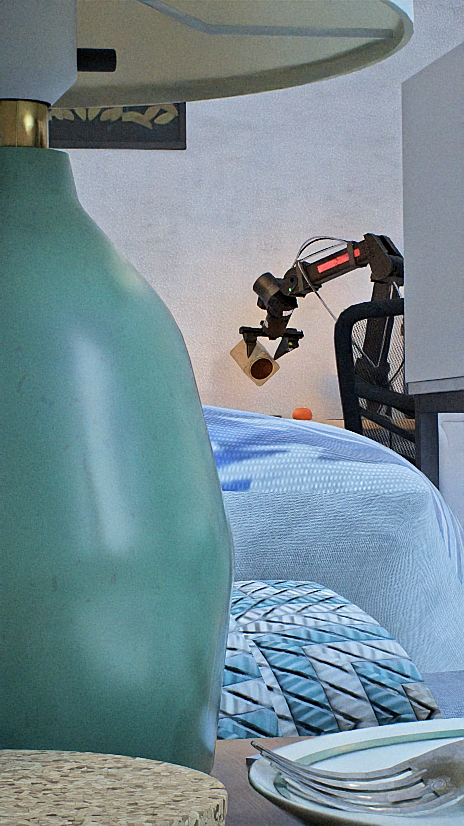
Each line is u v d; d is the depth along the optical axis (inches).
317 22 25.99
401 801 20.18
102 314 21.86
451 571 43.97
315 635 31.04
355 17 25.22
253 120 210.47
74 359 21.48
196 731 22.31
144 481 21.58
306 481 40.87
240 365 196.69
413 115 154.66
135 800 16.53
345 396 164.82
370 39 24.95
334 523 40.39
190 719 22.13
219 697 23.09
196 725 22.29
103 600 21.08
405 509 39.88
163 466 21.83
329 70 25.94
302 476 40.98
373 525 40.14
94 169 207.49
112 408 21.56
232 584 23.16
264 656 30.56
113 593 21.13
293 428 43.06
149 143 207.73
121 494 21.36
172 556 21.63
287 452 41.63
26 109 23.04
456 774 20.42
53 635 20.93
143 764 18.22
